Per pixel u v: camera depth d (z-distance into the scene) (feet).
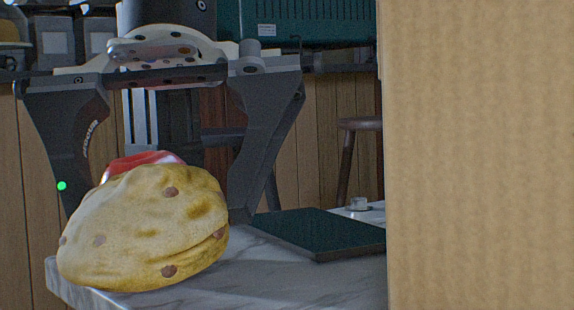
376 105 8.633
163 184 1.095
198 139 2.633
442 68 0.758
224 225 1.150
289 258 1.524
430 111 0.775
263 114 1.250
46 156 6.387
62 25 6.373
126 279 1.033
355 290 1.269
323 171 8.220
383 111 0.825
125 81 1.341
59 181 1.238
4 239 6.219
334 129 8.278
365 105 8.523
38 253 6.395
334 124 8.274
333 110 8.254
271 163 1.293
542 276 0.699
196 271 1.098
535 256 0.702
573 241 0.672
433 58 0.765
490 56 0.716
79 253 1.043
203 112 7.276
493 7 0.708
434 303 0.798
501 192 0.722
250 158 1.218
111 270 1.025
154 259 1.035
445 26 0.750
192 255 1.060
